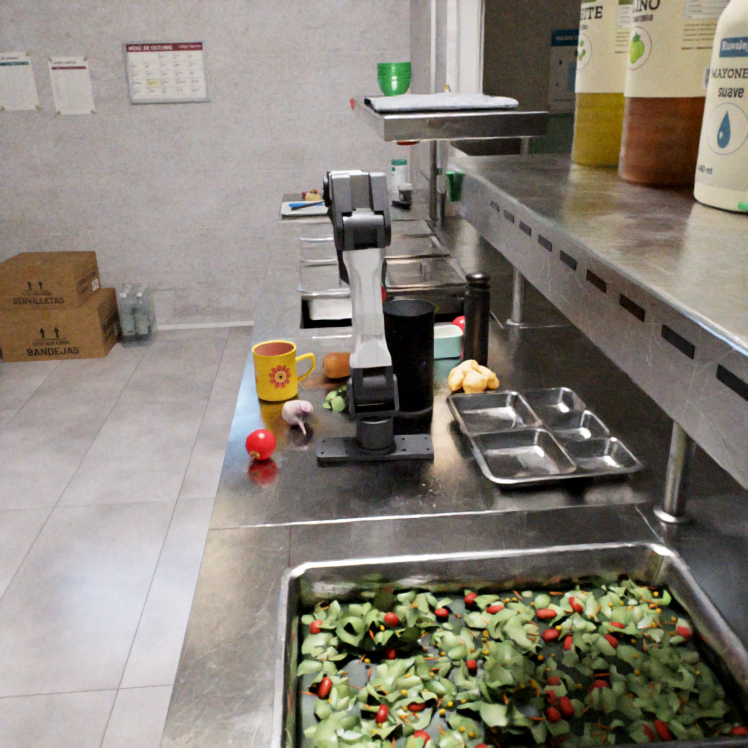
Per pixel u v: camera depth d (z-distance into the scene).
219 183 4.281
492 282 2.220
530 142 1.686
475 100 1.762
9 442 3.203
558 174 0.713
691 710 0.800
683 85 0.596
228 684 0.789
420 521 1.063
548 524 1.047
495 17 4.053
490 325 1.854
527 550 0.988
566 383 1.506
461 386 1.483
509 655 0.868
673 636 0.894
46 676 1.945
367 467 1.210
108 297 4.251
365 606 0.922
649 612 0.929
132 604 2.201
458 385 1.474
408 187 3.633
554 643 0.897
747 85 0.486
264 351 1.492
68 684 1.918
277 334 1.834
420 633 0.918
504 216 0.618
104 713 1.827
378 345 1.207
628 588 0.973
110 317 4.270
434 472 1.190
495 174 0.724
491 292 2.123
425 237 2.826
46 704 1.858
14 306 4.037
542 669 0.860
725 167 0.513
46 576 2.335
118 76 4.033
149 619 2.138
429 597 0.966
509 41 4.104
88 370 3.963
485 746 0.753
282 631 0.857
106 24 3.935
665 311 0.337
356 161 4.288
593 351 1.669
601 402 1.418
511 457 1.228
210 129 4.168
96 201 4.272
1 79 3.995
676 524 1.038
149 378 3.836
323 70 4.093
